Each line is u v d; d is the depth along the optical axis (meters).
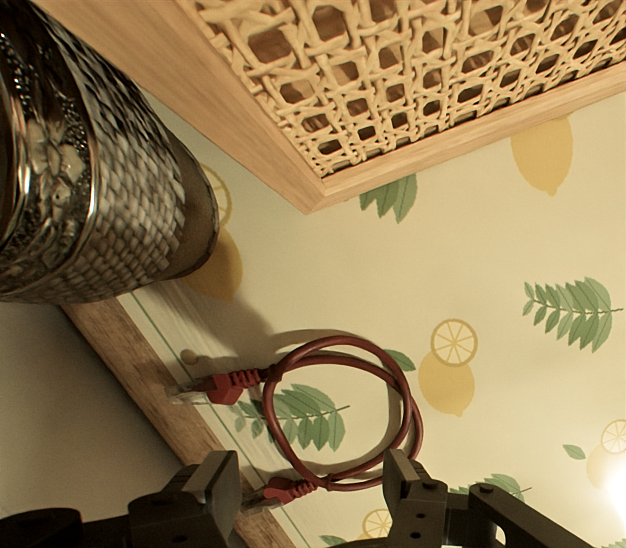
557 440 0.238
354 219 0.171
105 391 0.185
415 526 0.082
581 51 0.154
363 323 0.189
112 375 0.192
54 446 0.154
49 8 0.053
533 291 0.199
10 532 0.068
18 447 0.142
